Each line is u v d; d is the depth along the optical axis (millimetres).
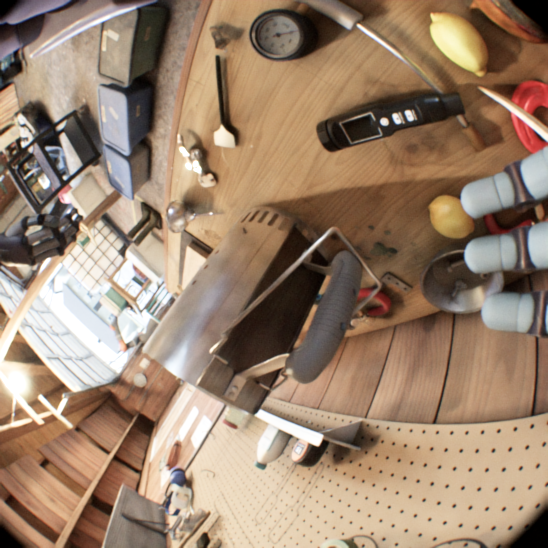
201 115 325
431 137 200
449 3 56
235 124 317
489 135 149
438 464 179
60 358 2408
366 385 469
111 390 3817
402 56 136
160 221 2671
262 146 331
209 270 361
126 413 3787
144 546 354
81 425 1928
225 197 460
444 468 166
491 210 57
